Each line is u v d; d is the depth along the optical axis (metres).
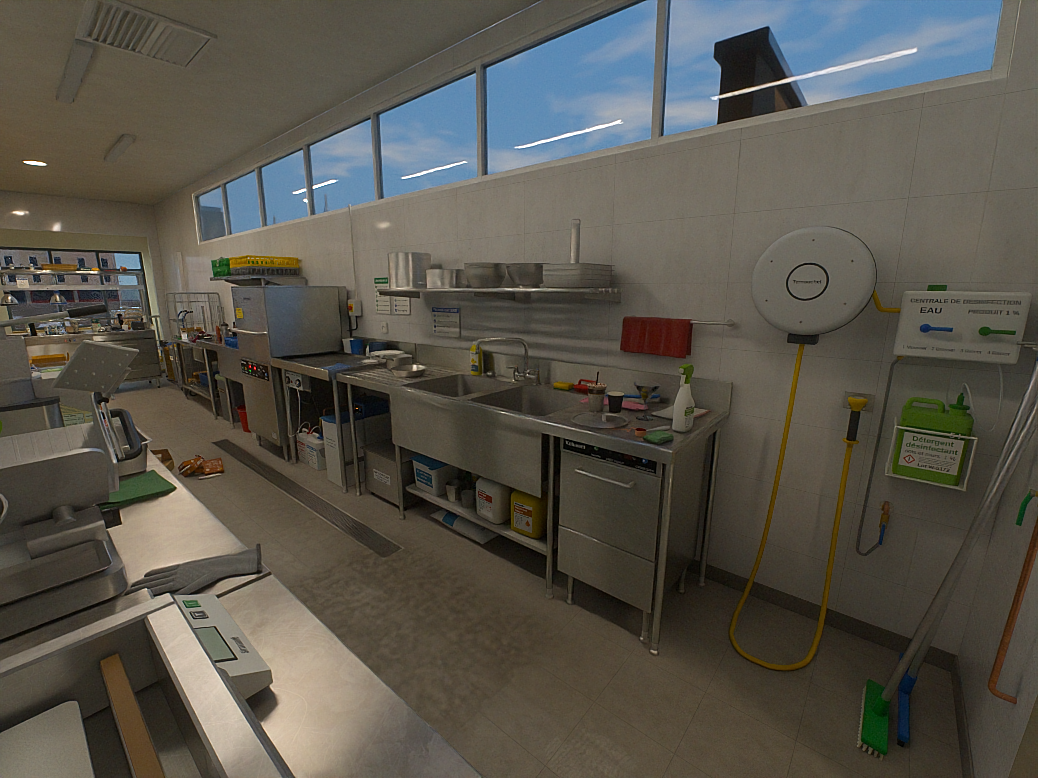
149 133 4.338
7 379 1.177
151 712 0.419
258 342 3.742
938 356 1.507
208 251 6.419
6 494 0.779
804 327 1.687
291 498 3.198
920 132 1.528
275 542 2.635
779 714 1.552
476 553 2.538
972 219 1.482
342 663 0.685
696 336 2.152
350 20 2.550
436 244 3.237
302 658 0.693
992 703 1.242
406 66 3.098
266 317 3.567
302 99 3.623
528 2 2.396
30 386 1.226
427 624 1.992
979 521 1.242
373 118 3.504
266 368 3.690
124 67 3.029
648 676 1.719
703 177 2.013
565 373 2.649
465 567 2.409
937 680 1.674
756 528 2.116
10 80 3.152
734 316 2.027
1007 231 1.433
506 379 2.887
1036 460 1.274
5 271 5.504
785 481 2.001
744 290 1.982
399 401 2.633
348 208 3.828
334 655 0.700
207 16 2.481
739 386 2.063
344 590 2.216
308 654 0.701
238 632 0.694
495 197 2.812
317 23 2.574
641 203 2.218
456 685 1.680
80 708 0.404
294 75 3.209
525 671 1.744
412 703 1.603
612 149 2.289
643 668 1.756
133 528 1.068
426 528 2.804
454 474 2.808
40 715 0.374
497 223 2.836
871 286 1.549
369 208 3.694
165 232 7.726
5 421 1.157
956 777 1.325
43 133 4.253
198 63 3.006
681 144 2.050
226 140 4.593
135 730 0.340
